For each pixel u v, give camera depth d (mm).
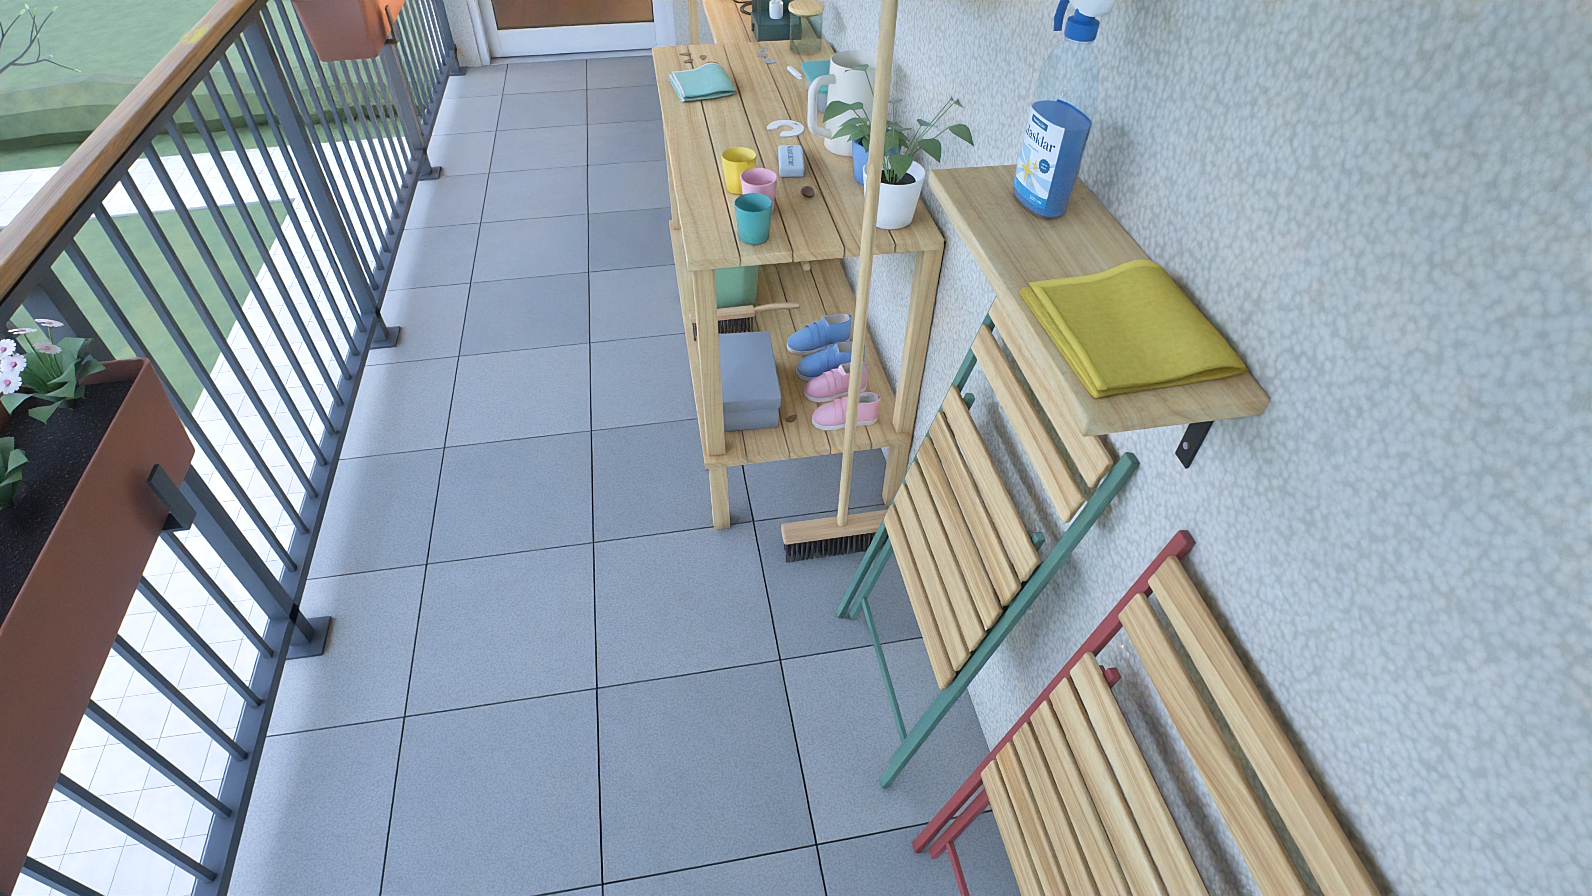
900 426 1909
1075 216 979
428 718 1683
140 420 1004
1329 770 735
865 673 1782
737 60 2132
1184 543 898
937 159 1390
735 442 1892
